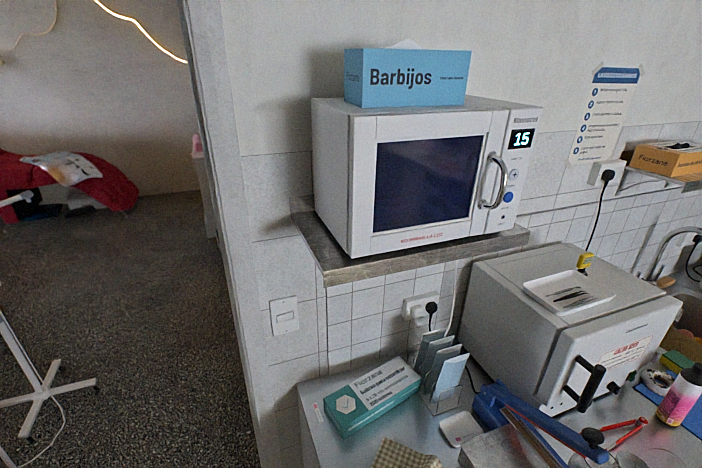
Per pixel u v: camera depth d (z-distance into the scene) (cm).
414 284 104.1
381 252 61.8
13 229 389.4
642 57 98.0
